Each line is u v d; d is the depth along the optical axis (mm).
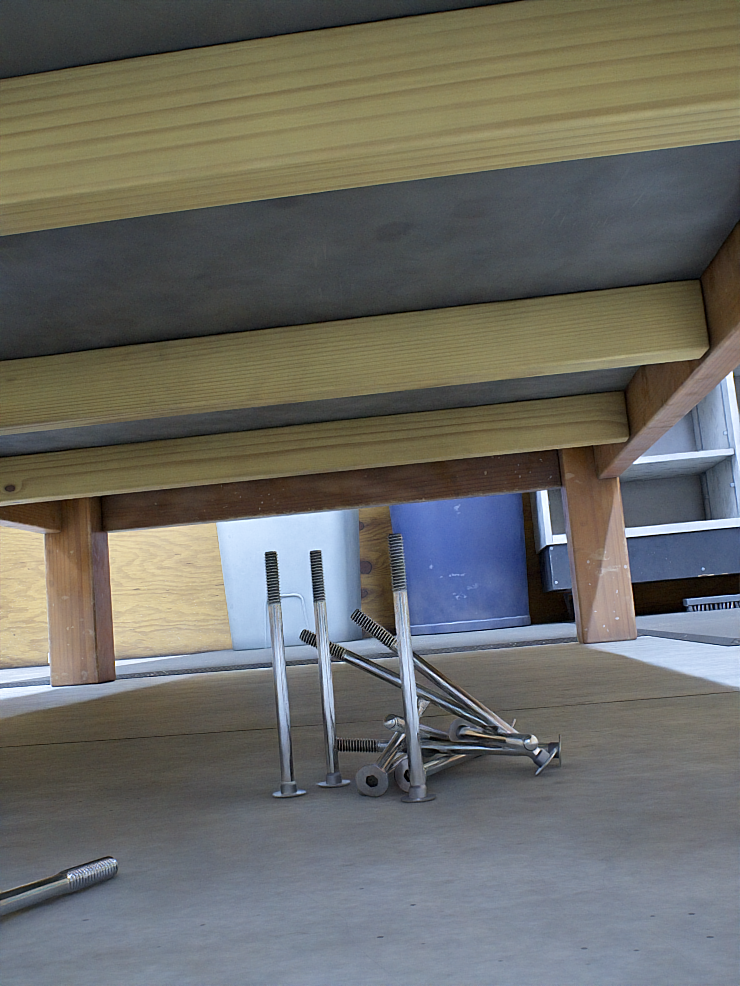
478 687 897
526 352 861
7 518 1527
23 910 257
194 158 445
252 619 3187
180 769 512
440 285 818
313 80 443
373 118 438
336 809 365
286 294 807
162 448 1345
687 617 2415
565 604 3564
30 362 912
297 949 209
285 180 458
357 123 438
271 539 3193
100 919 244
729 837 270
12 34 431
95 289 757
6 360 917
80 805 422
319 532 3169
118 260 703
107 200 462
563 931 205
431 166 457
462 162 455
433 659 1554
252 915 237
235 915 238
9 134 457
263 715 797
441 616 3093
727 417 3068
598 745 469
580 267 802
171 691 1270
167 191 459
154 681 1616
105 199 461
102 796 442
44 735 777
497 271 795
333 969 195
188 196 466
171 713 899
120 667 2340
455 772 427
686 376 945
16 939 232
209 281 762
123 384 899
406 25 441
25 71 460
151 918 241
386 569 3652
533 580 3587
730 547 2986
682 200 681
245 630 3188
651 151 601
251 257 720
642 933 199
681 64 424
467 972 187
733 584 3504
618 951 190
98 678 1698
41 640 3771
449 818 331
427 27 440
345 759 498
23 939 231
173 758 562
